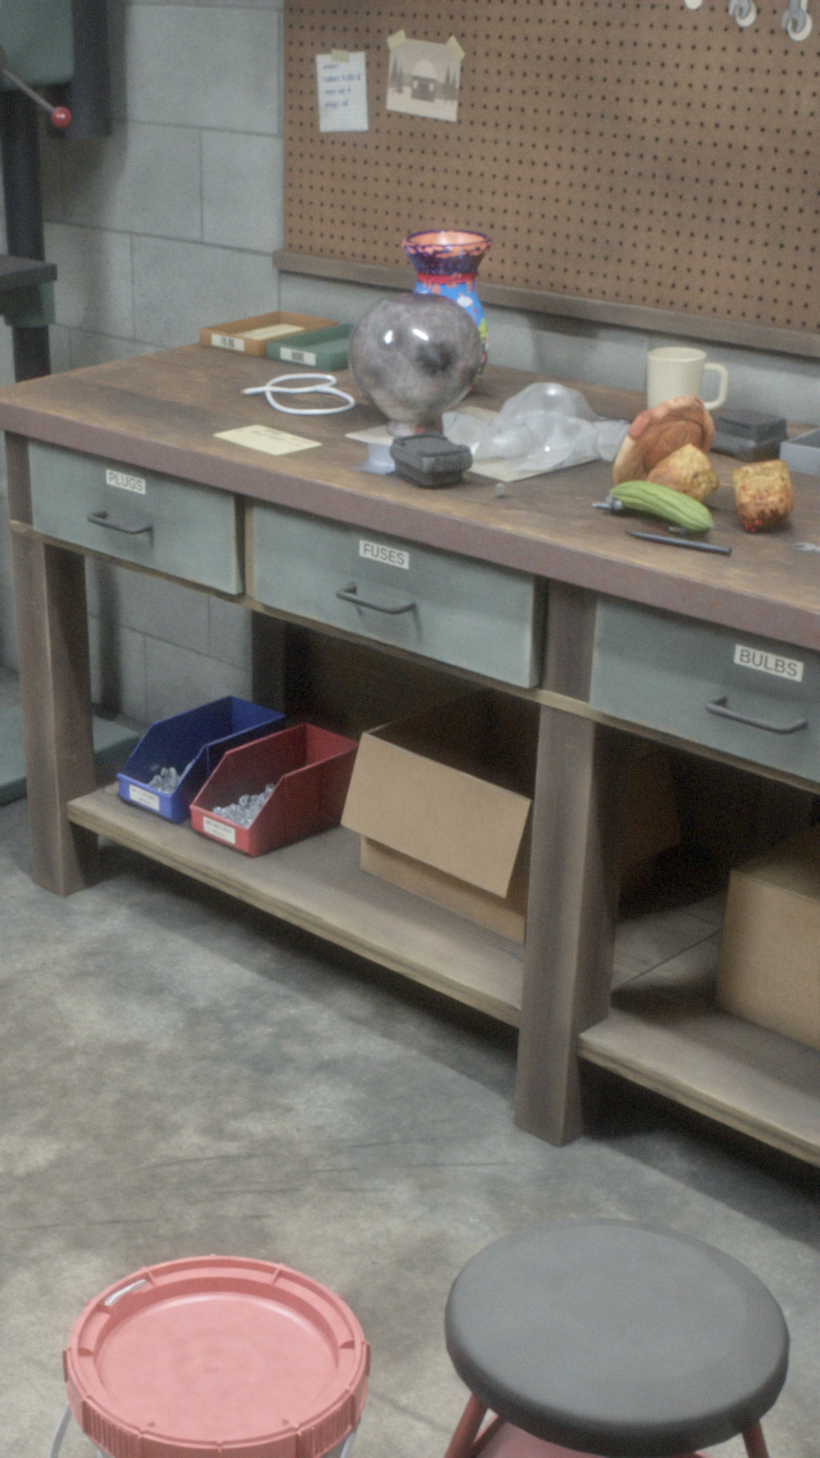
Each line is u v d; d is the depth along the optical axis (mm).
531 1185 2892
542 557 2555
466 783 3094
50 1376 2567
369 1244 2785
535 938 2858
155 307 3971
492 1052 3209
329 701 3929
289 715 3955
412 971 3107
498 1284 2007
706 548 2473
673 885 3282
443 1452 2422
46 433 3219
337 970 3457
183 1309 2293
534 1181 2900
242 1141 3015
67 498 3275
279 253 3641
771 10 2803
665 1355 1905
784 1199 2841
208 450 2969
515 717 3391
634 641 2522
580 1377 1887
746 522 2540
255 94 3587
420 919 3210
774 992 2851
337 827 3516
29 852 3902
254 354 3490
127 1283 2291
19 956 3539
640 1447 1861
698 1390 1873
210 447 2984
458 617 2729
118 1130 3052
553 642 2649
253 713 3693
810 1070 2786
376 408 2964
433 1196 2877
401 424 2963
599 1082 2974
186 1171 2952
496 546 2605
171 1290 2307
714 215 2979
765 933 2828
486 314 3374
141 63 3770
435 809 3144
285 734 3571
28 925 3639
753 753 2446
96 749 4210
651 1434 1853
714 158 2947
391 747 3205
